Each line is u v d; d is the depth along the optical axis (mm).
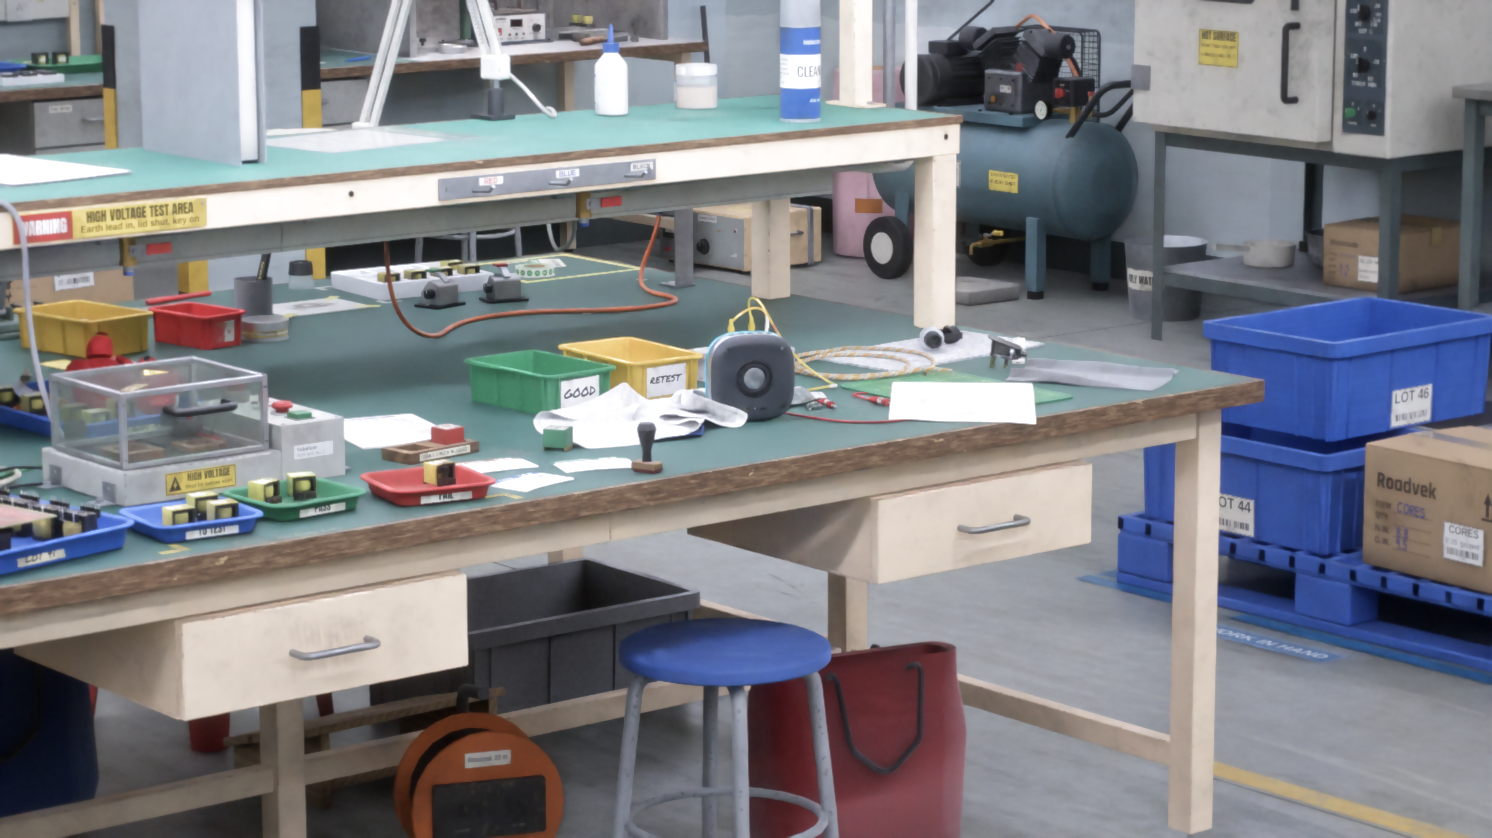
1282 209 10957
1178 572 5564
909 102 6077
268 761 5524
